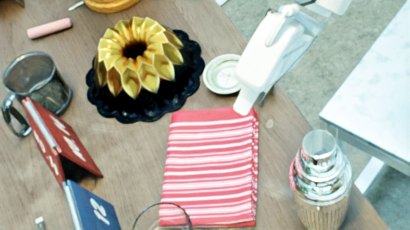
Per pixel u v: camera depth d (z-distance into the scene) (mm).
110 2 1279
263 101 1082
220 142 1034
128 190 1025
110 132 1106
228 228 949
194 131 1054
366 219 915
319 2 588
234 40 1182
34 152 1111
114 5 1278
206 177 999
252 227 942
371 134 1029
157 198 1005
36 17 1334
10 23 1339
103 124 1120
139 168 1047
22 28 1321
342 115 1062
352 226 913
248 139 1017
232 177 989
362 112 1058
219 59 1134
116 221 980
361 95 1080
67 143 1004
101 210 948
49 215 1025
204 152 1029
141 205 1003
